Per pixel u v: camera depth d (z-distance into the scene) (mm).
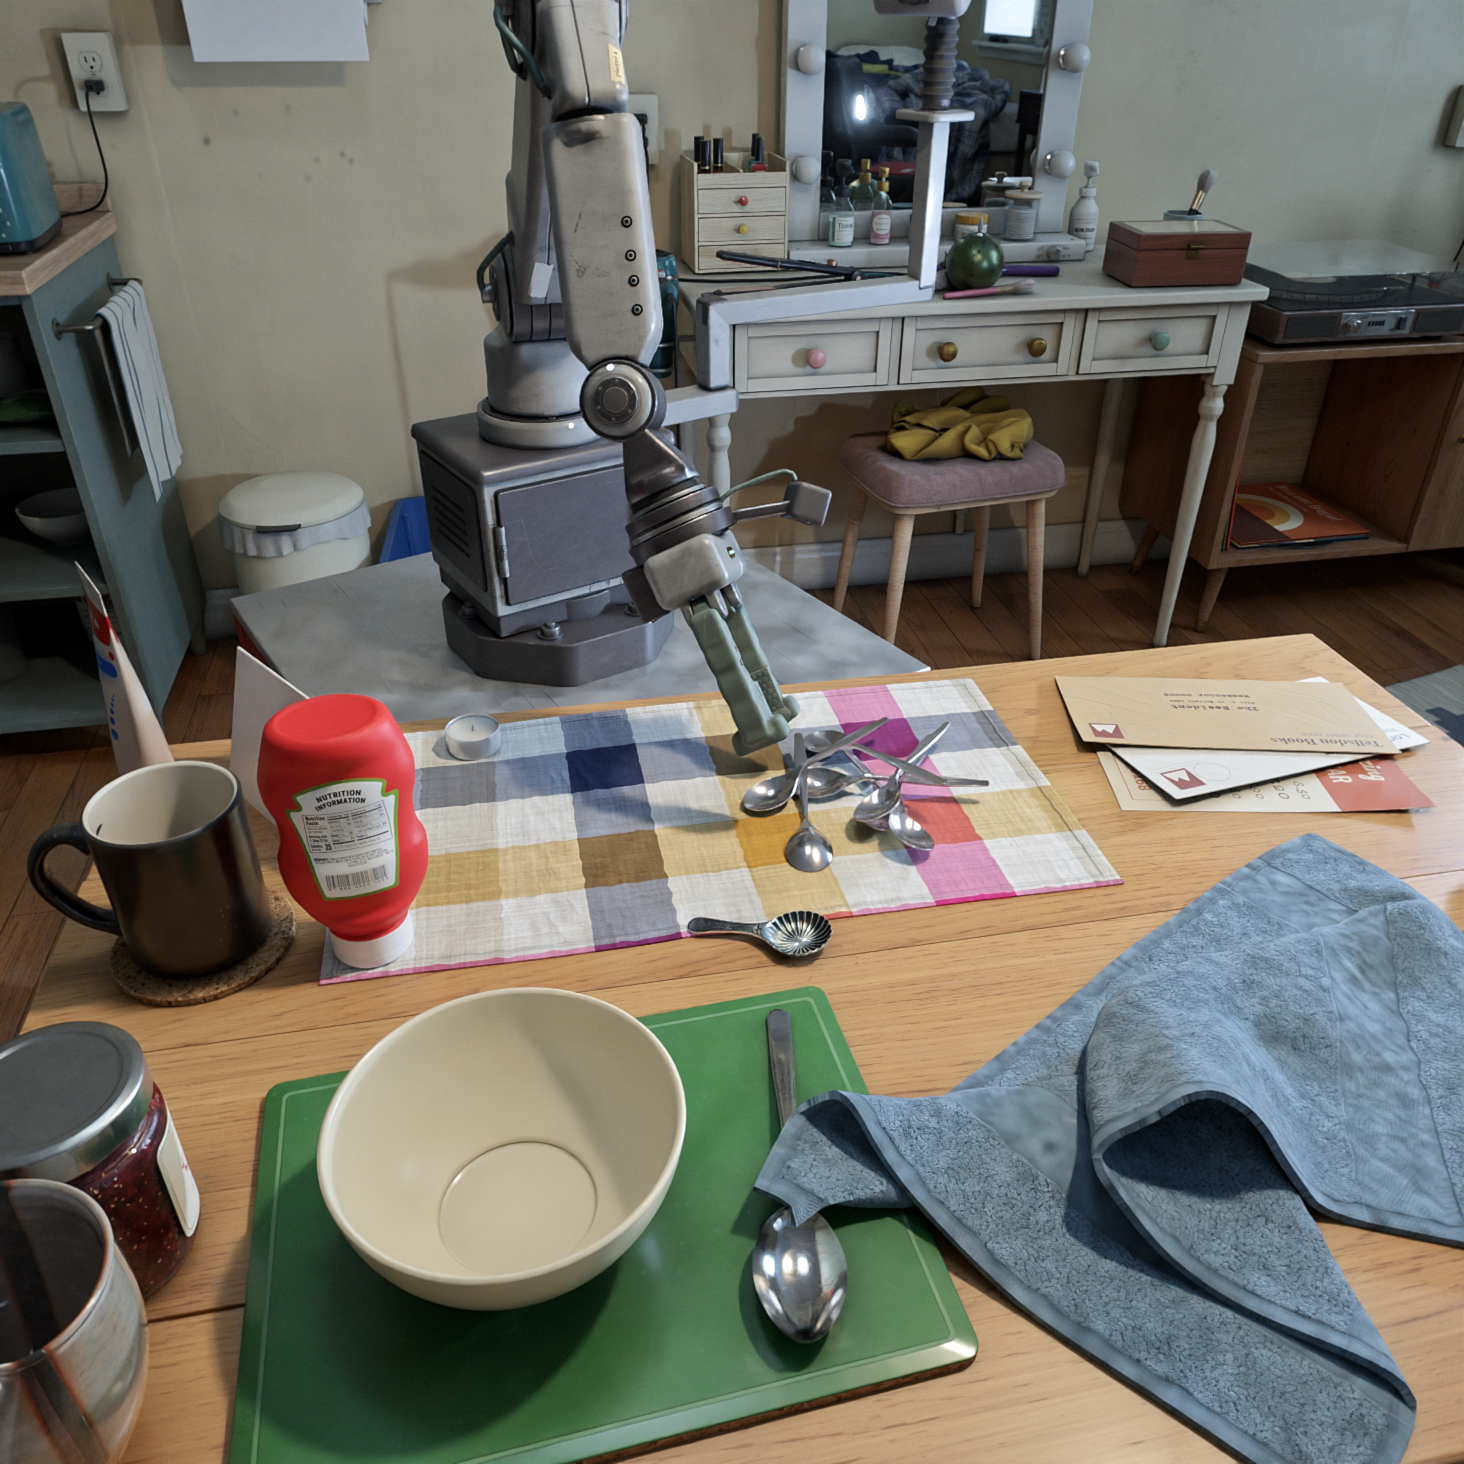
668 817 789
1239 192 2519
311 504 2153
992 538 2828
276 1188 540
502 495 1045
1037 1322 493
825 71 2168
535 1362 472
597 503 1103
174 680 2421
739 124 2259
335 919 642
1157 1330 486
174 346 2268
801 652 1199
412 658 1185
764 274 2217
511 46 745
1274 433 2801
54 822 2010
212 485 2418
